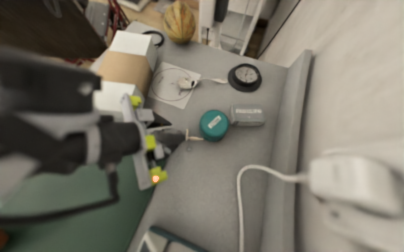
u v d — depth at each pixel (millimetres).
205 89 384
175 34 397
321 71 318
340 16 350
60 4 747
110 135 178
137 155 214
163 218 263
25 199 273
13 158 108
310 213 215
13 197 274
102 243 248
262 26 1895
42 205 269
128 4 1918
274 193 255
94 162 174
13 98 123
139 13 1933
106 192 275
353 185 114
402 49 197
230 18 1155
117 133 185
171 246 218
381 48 220
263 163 307
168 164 300
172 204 271
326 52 333
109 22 1090
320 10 470
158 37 460
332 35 342
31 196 274
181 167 299
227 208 271
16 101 124
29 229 257
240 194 276
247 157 311
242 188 286
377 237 117
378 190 110
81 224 257
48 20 798
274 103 371
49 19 793
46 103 128
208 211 269
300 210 233
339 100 240
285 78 406
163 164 298
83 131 162
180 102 364
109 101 288
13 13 777
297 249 220
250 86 379
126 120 238
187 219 263
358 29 278
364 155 138
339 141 211
